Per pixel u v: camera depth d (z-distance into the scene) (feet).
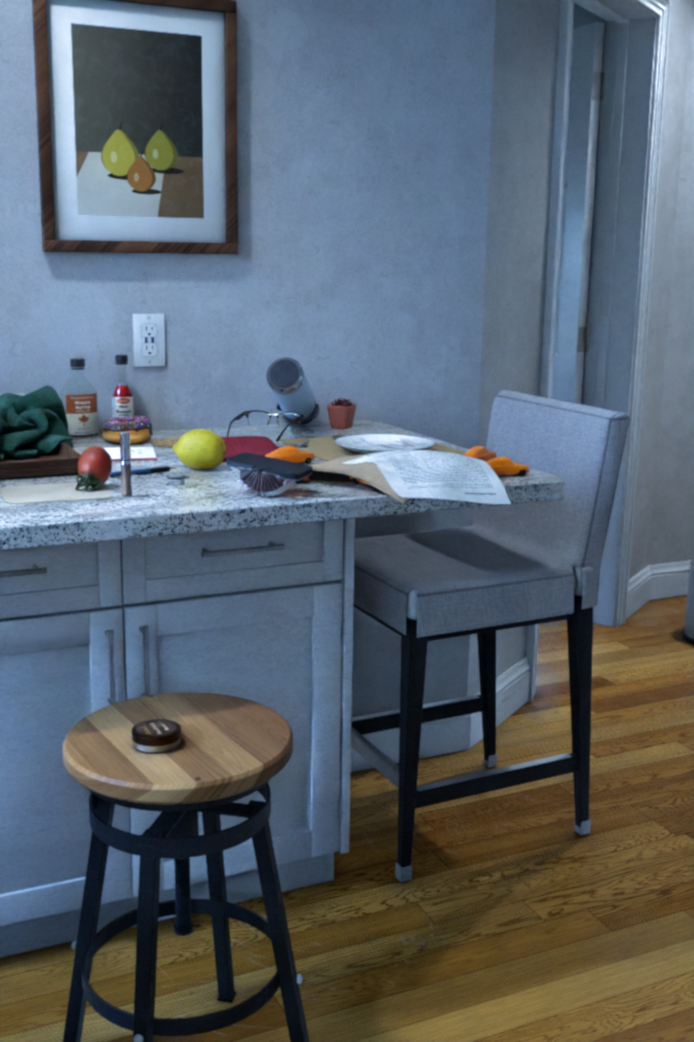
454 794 7.858
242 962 6.897
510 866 8.040
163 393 8.134
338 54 8.139
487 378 9.349
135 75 7.540
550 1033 6.298
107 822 5.632
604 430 7.719
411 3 8.289
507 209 9.247
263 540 6.803
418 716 7.541
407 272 8.747
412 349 8.910
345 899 7.595
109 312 7.846
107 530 5.439
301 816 7.344
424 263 8.792
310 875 7.740
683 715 10.772
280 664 7.036
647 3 11.429
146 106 7.613
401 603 7.392
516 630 10.681
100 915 7.127
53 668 6.419
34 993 6.572
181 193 7.840
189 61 7.669
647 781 9.389
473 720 9.932
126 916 6.089
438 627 7.422
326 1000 6.554
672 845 8.360
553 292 10.147
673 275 13.537
